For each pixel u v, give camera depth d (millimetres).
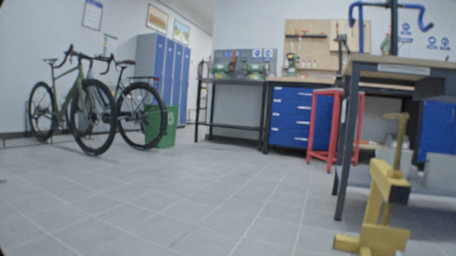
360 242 569
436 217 1047
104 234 775
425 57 2544
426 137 2071
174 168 1811
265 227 973
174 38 5103
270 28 3233
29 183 1102
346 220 1058
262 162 2278
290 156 2694
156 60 3974
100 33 3286
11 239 607
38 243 631
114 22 3502
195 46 6011
